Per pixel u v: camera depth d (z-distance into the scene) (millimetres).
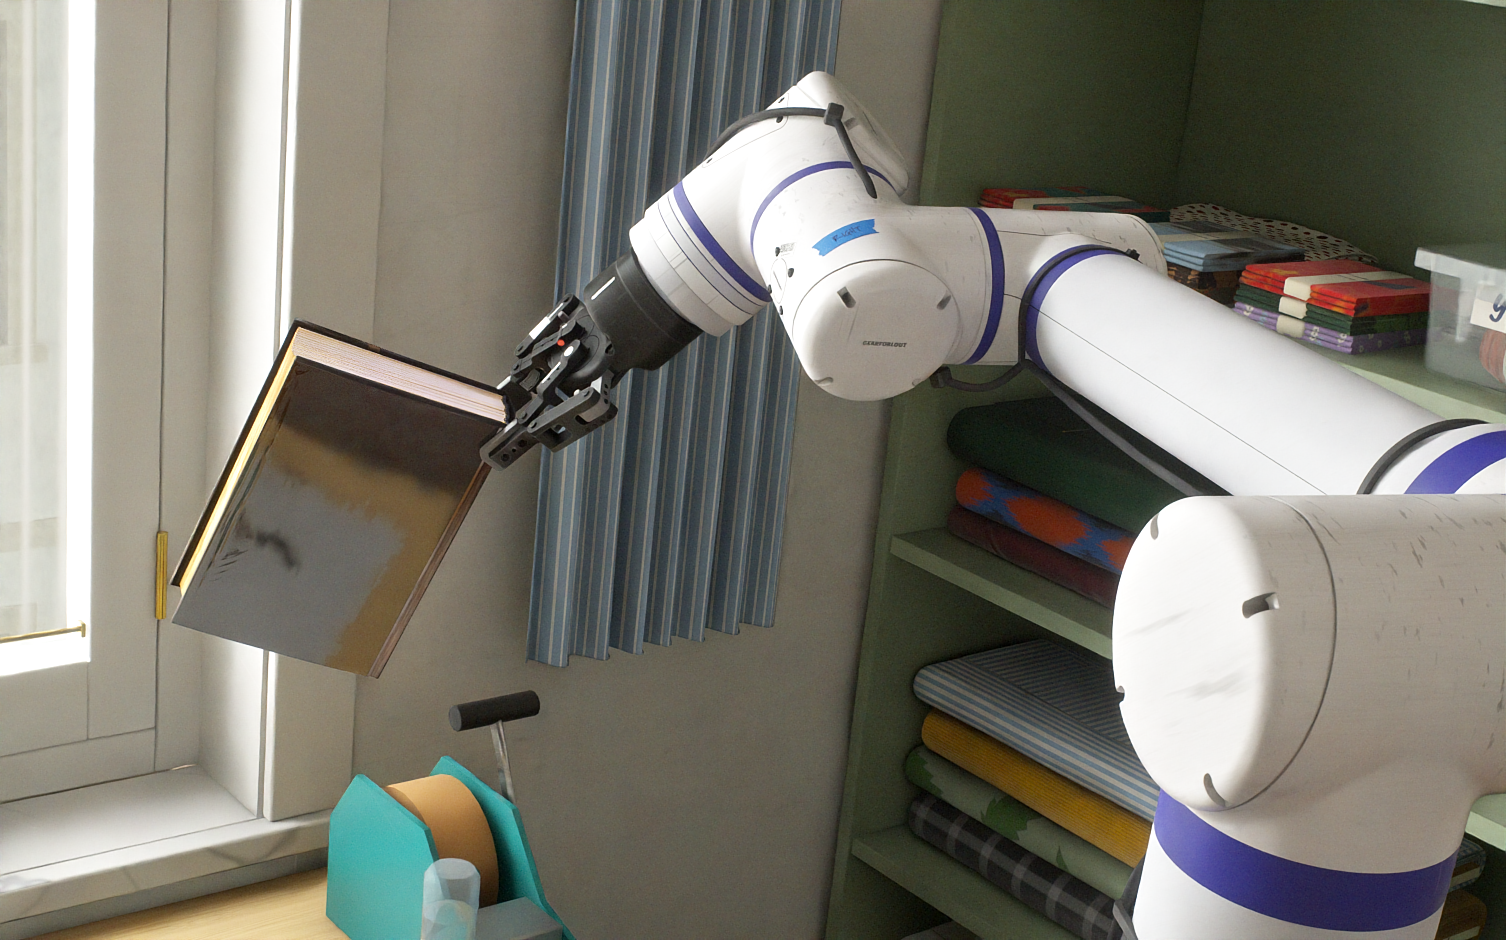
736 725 2255
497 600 2012
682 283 1424
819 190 1348
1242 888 833
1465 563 807
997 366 2269
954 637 2359
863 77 2090
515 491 1986
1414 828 815
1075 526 2106
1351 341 1819
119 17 1740
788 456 2063
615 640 2026
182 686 1973
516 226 1898
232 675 1927
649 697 2167
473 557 1980
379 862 1773
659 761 2203
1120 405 1226
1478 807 1750
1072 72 2203
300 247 1757
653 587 2032
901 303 1294
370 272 1804
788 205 1352
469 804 1771
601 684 2123
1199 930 850
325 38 1714
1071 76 2204
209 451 1909
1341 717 780
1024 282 1334
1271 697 771
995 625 2395
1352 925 826
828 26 1936
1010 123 2171
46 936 1793
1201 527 808
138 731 1960
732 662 2223
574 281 1866
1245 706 780
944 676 2280
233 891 1894
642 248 1434
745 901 2346
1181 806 853
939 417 2239
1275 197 2251
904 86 2126
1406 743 796
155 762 1982
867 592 2315
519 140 1873
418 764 2014
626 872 2222
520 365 1522
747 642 2228
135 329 1831
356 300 1804
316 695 1901
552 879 2162
